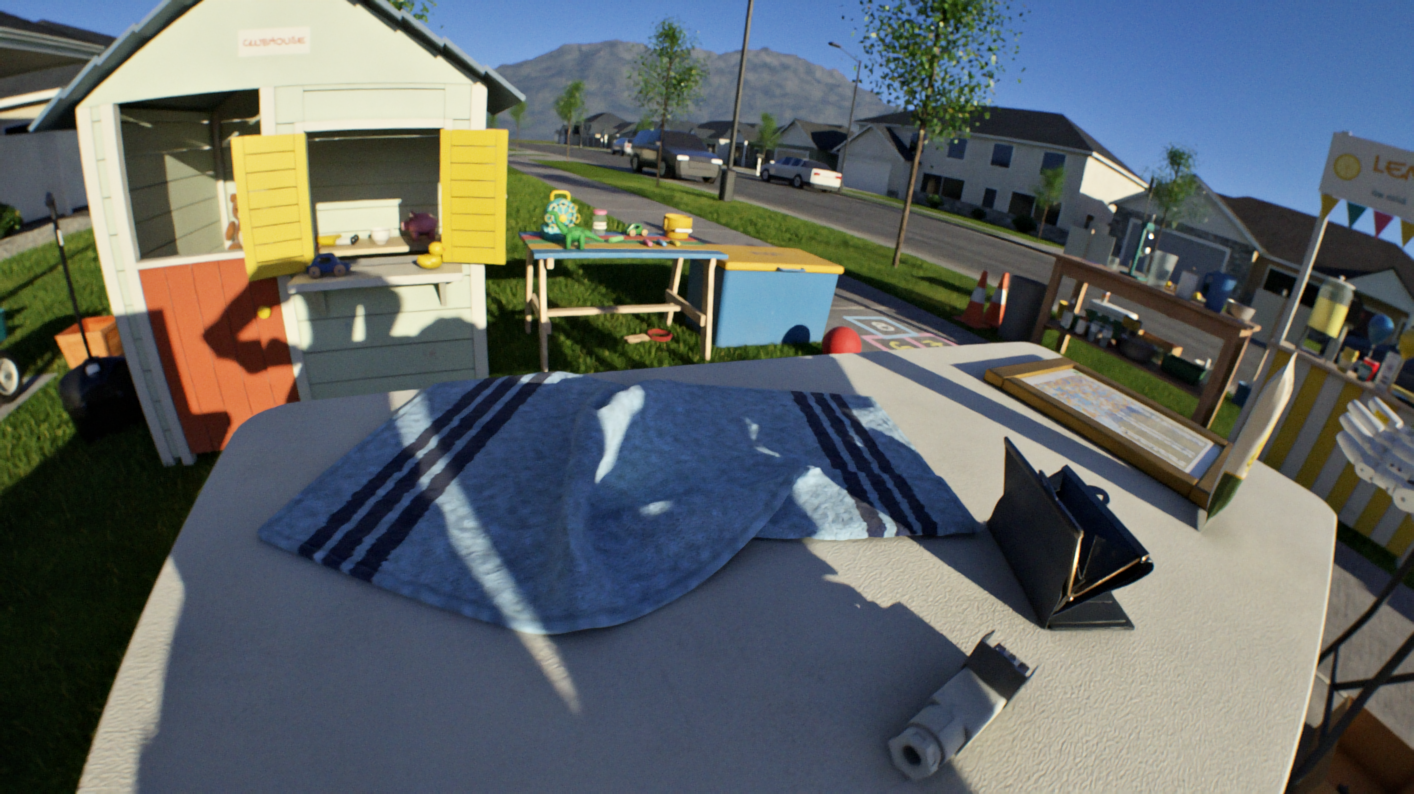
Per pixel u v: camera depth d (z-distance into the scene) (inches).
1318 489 70.72
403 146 78.32
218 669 7.10
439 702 7.93
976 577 12.55
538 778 7.09
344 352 55.89
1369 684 20.15
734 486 14.96
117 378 50.79
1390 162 50.23
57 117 28.44
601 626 9.96
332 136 71.81
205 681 6.79
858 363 25.96
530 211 252.18
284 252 46.15
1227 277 87.21
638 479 14.73
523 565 11.14
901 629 10.85
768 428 18.31
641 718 8.40
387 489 12.61
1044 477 10.97
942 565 12.92
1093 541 10.76
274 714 6.77
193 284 43.59
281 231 45.09
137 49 31.16
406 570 10.33
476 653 9.04
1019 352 32.64
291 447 13.63
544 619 9.83
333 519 11.20
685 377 21.79
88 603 29.91
